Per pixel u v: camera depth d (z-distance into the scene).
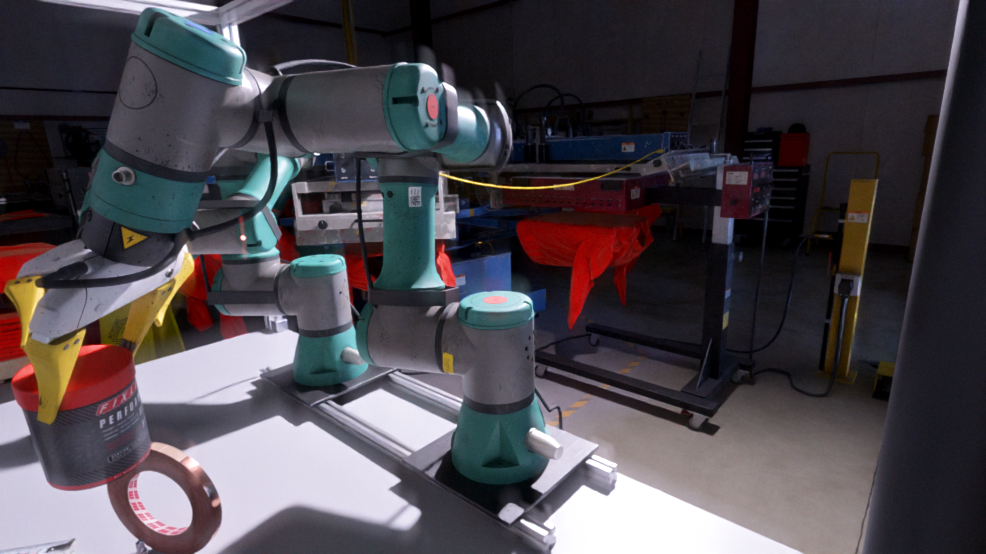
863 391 2.636
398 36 10.203
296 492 0.624
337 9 9.447
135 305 0.432
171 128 0.326
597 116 7.676
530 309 0.579
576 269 2.649
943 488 0.068
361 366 0.886
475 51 8.972
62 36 6.654
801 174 5.636
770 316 3.779
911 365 0.070
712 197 2.298
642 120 7.000
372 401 0.843
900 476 0.073
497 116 0.559
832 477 1.984
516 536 0.542
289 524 0.571
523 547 0.527
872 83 5.448
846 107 5.642
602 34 7.344
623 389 2.508
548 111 8.234
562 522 0.559
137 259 0.356
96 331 3.512
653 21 6.828
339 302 0.851
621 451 2.197
